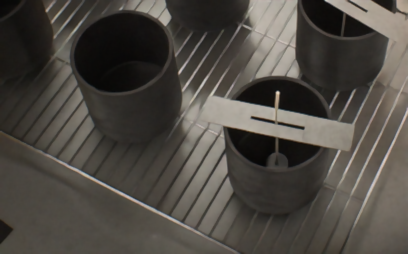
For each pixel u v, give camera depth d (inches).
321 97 23.34
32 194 25.74
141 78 27.07
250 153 25.47
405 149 26.72
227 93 27.11
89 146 26.74
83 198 25.67
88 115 26.63
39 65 28.60
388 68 28.58
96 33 25.33
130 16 25.27
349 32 28.20
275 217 25.32
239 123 22.81
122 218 25.28
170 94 25.01
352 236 24.97
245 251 24.68
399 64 27.84
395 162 26.45
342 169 26.29
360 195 25.77
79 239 24.88
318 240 24.89
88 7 30.11
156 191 25.82
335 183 26.00
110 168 26.28
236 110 23.05
